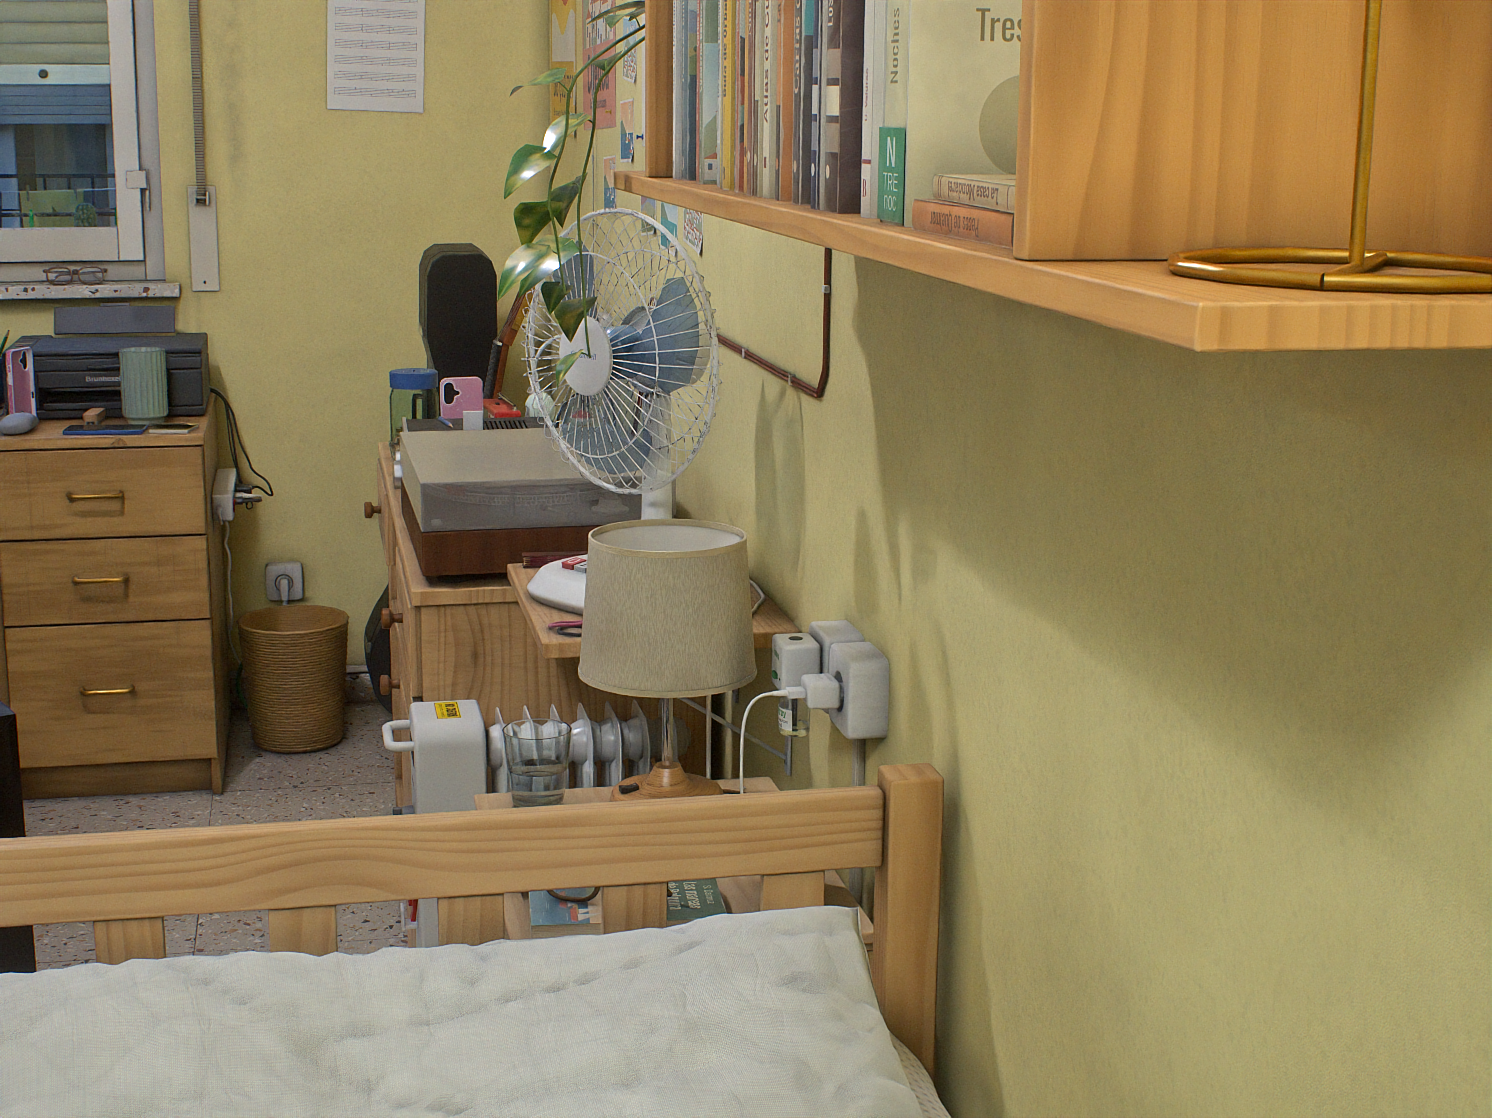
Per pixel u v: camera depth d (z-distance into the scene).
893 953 1.766
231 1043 1.239
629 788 2.151
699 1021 1.286
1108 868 1.423
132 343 4.090
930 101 1.095
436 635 2.664
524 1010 1.300
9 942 2.653
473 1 4.378
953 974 1.787
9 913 1.602
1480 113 0.899
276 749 4.277
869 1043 1.311
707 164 1.664
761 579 2.502
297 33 4.313
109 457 3.818
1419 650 1.007
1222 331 0.700
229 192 4.355
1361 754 1.068
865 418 2.006
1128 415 1.359
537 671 2.705
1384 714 1.043
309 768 4.190
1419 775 1.011
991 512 1.643
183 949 3.284
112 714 3.926
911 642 1.878
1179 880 1.304
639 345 2.362
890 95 1.118
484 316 4.190
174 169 4.320
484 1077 1.249
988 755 1.672
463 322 4.181
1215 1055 1.258
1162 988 1.336
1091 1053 1.466
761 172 1.446
